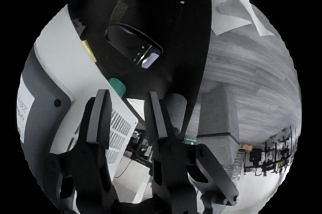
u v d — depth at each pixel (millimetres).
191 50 132
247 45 423
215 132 705
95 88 84
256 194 1154
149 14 95
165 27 111
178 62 162
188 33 109
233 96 945
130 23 114
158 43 140
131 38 121
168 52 150
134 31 115
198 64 150
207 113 898
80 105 71
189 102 258
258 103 812
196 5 65
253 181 1627
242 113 1106
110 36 125
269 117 850
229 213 1167
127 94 339
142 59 156
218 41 539
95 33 137
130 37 120
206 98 1024
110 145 121
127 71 228
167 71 190
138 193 967
